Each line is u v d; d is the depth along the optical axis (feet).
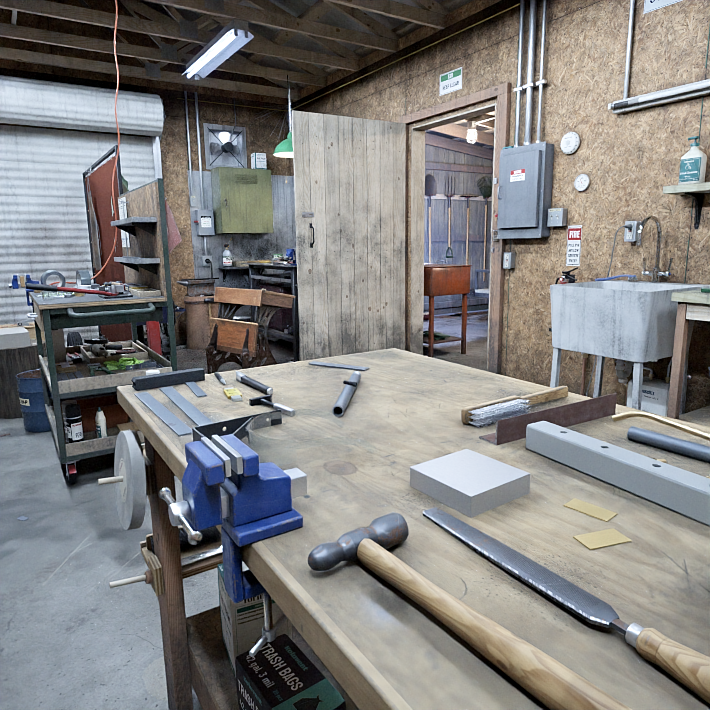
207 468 1.725
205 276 20.648
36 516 7.547
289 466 2.480
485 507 2.036
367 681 1.269
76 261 18.173
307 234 14.321
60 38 14.592
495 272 13.210
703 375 9.619
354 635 1.407
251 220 20.323
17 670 4.805
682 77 9.358
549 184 11.704
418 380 3.985
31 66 16.817
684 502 1.973
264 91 19.752
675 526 1.916
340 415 3.175
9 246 17.120
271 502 1.917
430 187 25.593
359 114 17.419
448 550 1.788
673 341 8.953
